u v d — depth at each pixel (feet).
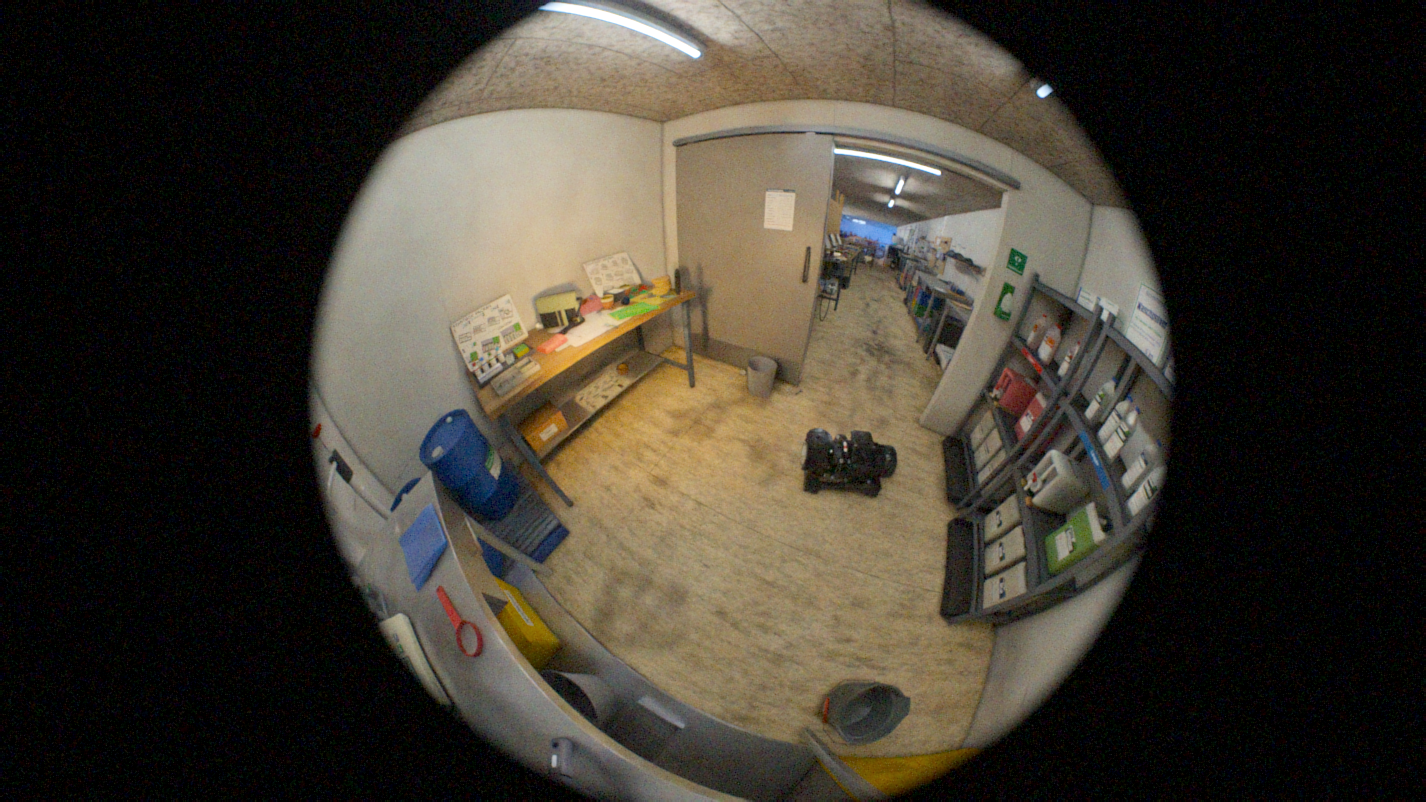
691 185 5.273
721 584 3.412
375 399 1.208
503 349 3.436
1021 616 1.406
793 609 3.077
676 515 4.355
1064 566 0.933
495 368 2.902
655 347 8.356
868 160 6.543
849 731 1.121
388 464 1.454
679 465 5.248
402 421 1.822
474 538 1.269
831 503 4.621
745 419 6.402
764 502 4.658
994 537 2.799
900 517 4.252
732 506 4.573
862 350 9.557
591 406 5.501
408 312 1.632
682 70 1.970
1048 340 2.460
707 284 6.916
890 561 3.565
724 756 0.853
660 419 6.277
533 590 2.254
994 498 3.660
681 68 1.901
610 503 4.388
